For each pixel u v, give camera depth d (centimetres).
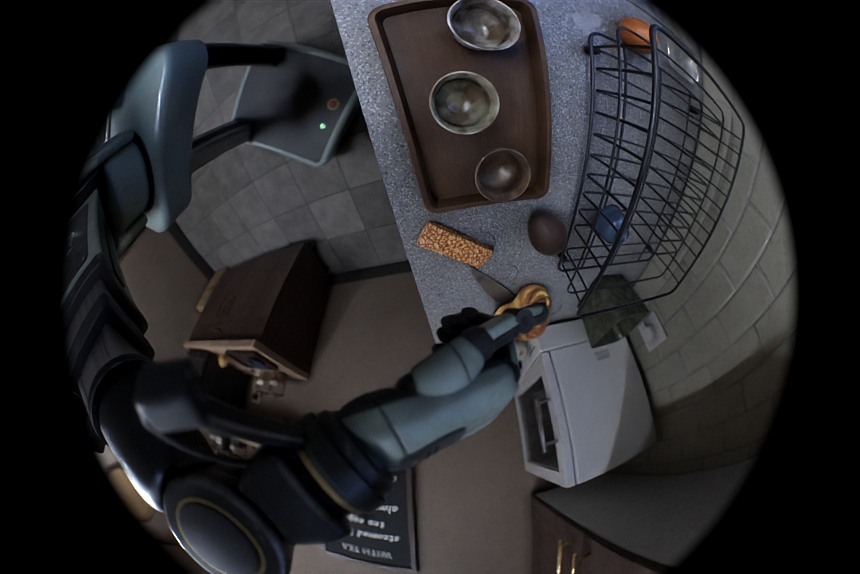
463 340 11.7
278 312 91.4
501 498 57.5
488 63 12.7
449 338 17.1
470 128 16.5
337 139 66.0
